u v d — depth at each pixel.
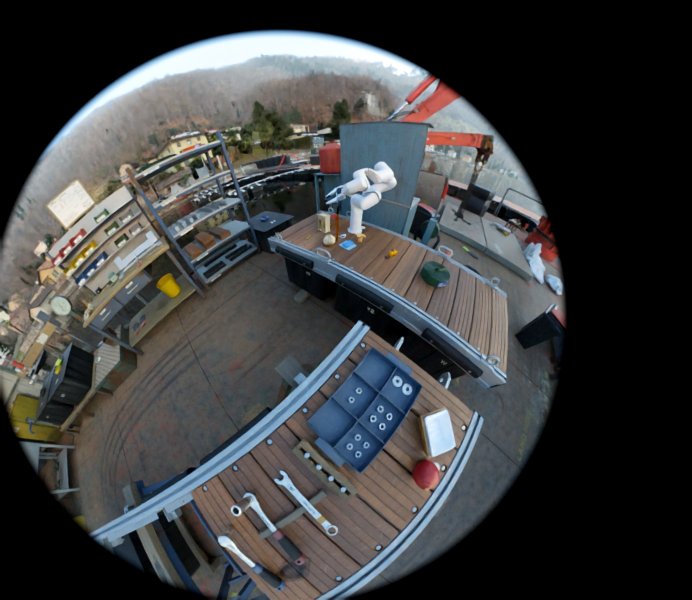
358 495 0.259
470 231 1.588
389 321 0.911
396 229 1.140
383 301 0.761
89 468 0.803
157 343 1.715
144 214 1.287
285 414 0.421
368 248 0.977
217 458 0.369
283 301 1.646
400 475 0.245
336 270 0.934
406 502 0.195
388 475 0.256
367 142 0.745
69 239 0.802
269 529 0.221
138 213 1.151
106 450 0.962
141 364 1.581
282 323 1.496
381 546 0.142
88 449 0.955
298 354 1.291
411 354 0.892
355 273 0.863
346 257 0.960
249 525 0.238
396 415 0.339
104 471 0.808
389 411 0.351
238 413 1.106
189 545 0.422
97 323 1.062
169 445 1.001
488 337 0.441
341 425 0.367
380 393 0.370
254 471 0.337
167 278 1.766
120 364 1.369
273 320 1.537
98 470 0.805
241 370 1.311
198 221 1.423
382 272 0.828
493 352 0.398
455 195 4.354
